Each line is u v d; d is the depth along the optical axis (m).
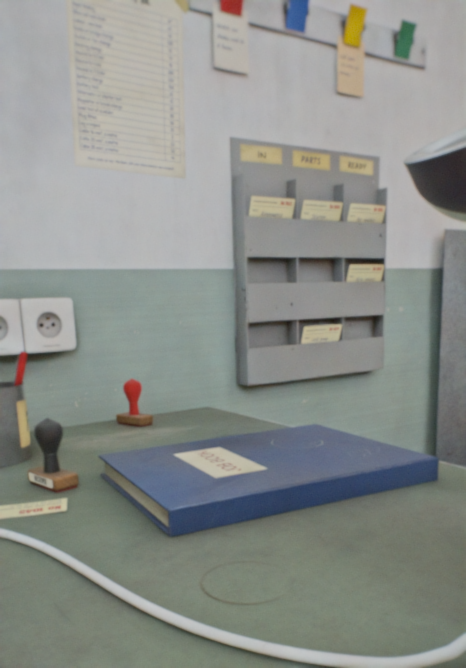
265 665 0.325
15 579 0.440
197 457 0.668
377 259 1.353
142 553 0.477
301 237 1.203
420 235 1.432
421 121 1.377
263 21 1.113
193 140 1.083
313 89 1.205
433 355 1.523
